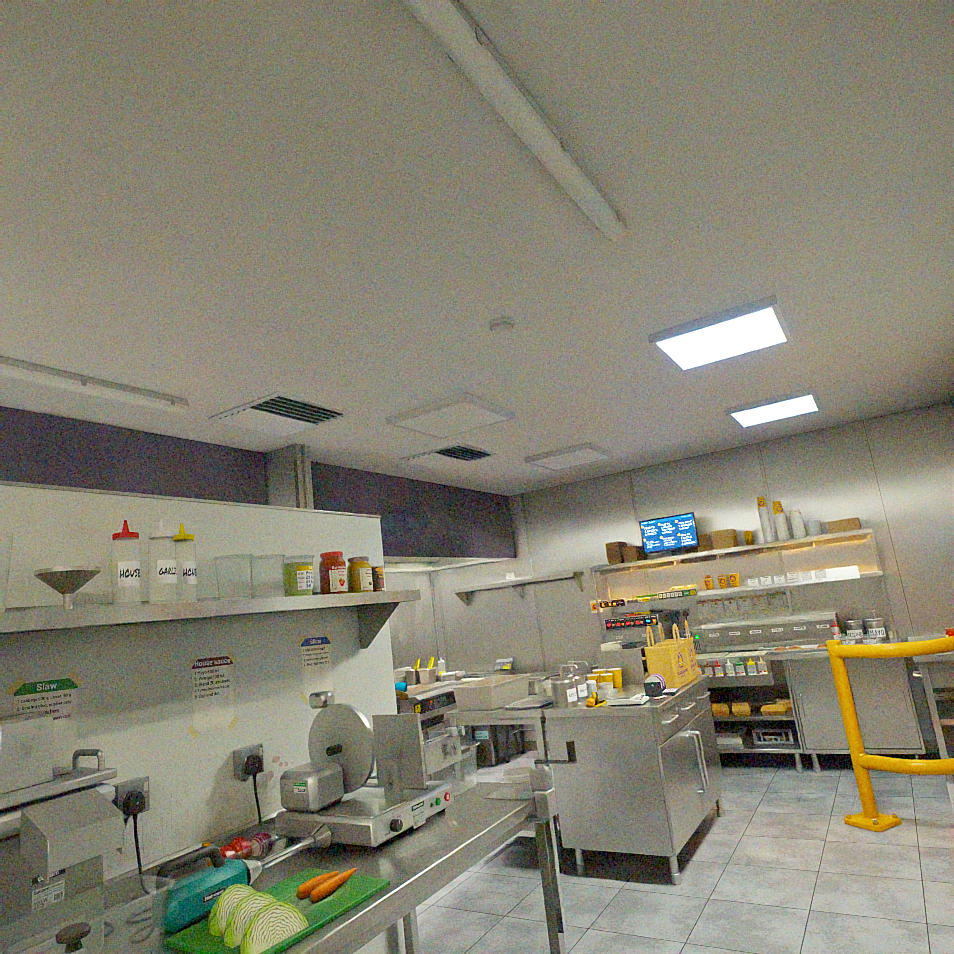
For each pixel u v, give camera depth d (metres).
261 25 1.386
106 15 1.324
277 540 2.368
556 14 1.442
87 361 2.860
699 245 2.493
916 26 1.589
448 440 4.852
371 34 1.437
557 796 3.819
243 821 2.032
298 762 2.252
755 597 6.090
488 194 2.038
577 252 2.440
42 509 1.720
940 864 3.350
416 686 6.691
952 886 3.113
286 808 2.013
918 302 3.297
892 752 4.847
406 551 5.736
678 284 2.793
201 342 2.808
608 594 6.754
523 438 5.051
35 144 1.632
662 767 3.533
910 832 3.788
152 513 1.980
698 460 6.489
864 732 4.975
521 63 1.561
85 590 1.771
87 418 3.541
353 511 5.257
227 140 1.693
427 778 2.043
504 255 2.401
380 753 2.057
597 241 2.381
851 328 3.546
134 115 1.579
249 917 1.390
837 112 1.856
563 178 1.887
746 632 5.828
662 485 6.649
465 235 2.244
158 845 1.800
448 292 2.627
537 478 6.718
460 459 5.372
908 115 1.904
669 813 3.490
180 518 2.056
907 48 1.654
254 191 1.898
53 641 1.680
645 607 6.612
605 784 3.681
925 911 2.923
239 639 2.150
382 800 1.987
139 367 2.982
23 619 1.407
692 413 4.904
